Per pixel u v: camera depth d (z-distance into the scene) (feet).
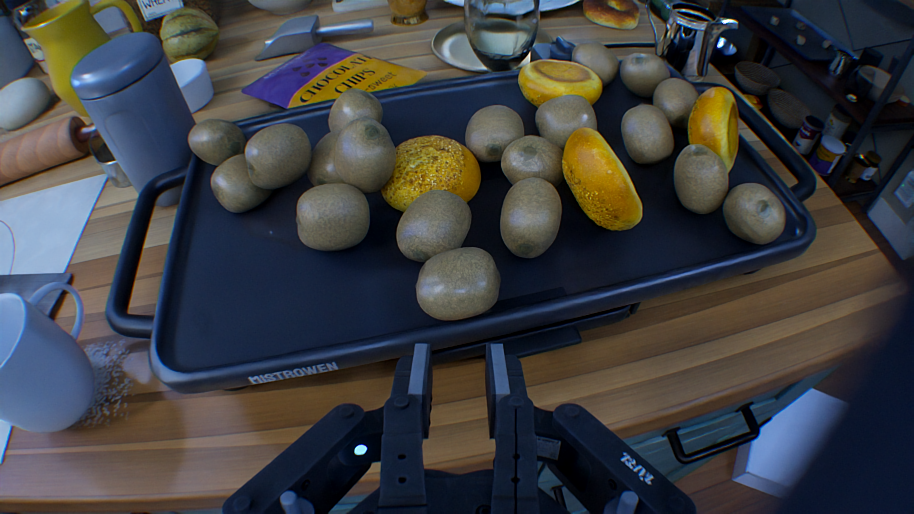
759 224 0.916
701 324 1.107
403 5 2.132
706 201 1.010
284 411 1.017
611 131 1.307
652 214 1.097
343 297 0.986
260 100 1.858
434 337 0.889
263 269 1.043
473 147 1.160
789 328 1.077
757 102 5.865
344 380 1.065
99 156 1.524
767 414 1.676
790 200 1.080
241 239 1.105
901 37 4.081
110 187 1.573
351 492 0.978
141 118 1.199
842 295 1.125
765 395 1.442
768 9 5.518
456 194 1.080
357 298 0.983
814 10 5.306
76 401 0.920
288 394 1.044
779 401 1.525
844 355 1.050
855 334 1.044
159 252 1.343
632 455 0.427
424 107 1.413
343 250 1.067
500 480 0.387
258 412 1.016
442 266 0.856
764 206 0.903
